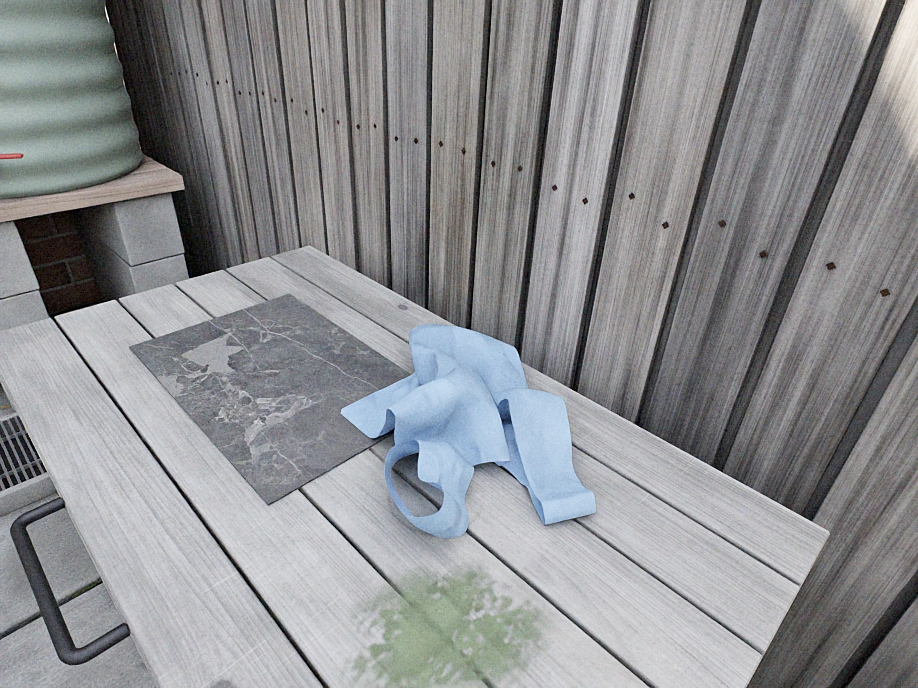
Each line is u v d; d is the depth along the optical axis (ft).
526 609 1.510
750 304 2.036
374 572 1.586
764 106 1.784
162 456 1.935
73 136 4.123
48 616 1.491
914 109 1.536
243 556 1.613
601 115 2.190
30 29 3.703
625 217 2.272
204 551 1.621
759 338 2.063
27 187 4.036
